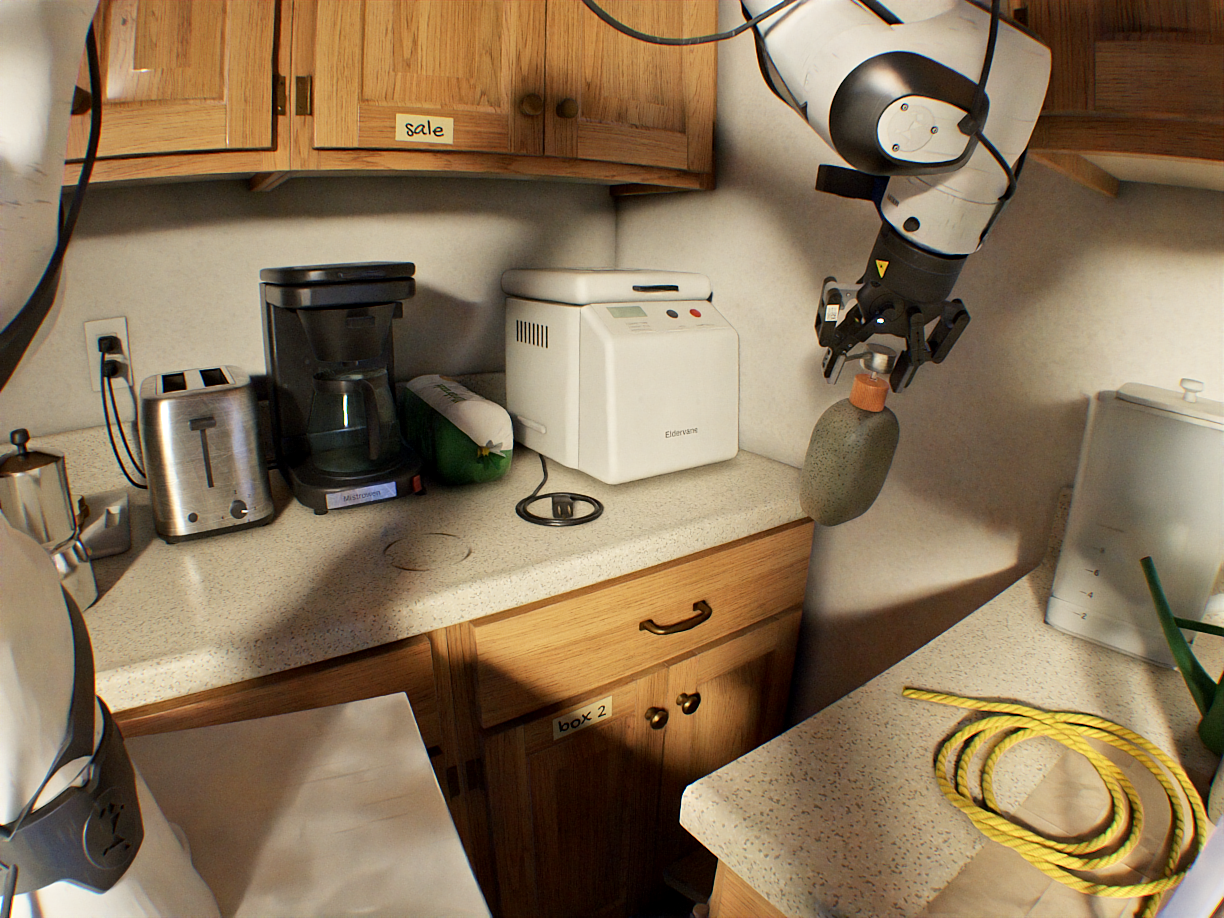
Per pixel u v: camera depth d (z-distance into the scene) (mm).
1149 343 659
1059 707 521
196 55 664
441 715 808
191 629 618
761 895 445
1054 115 450
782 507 1001
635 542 857
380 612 678
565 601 846
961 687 561
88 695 238
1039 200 735
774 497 1014
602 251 1449
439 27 822
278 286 857
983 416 861
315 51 745
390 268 872
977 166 427
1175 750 445
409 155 875
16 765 190
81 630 250
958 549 924
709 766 1135
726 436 1125
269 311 949
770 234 1111
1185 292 611
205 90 688
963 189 441
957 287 858
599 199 1409
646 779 1042
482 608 745
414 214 1197
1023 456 821
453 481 1018
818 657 1180
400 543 837
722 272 1219
